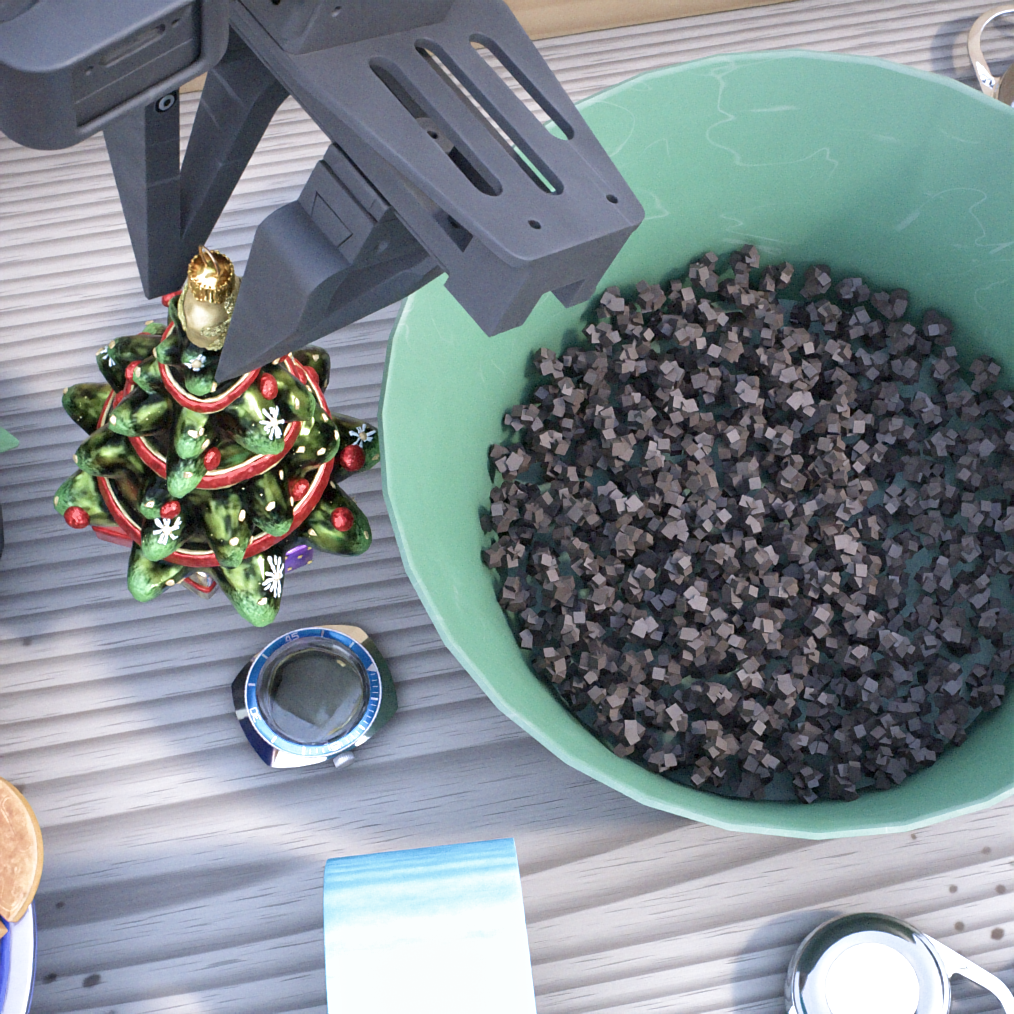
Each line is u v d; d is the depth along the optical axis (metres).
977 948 0.703
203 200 0.564
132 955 0.692
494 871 0.593
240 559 0.629
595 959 0.697
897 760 0.687
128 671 0.719
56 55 0.405
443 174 0.474
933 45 0.800
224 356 0.560
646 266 0.738
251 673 0.710
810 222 0.735
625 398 0.727
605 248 0.494
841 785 0.683
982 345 0.743
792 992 0.682
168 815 0.706
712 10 0.797
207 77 0.555
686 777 0.712
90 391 0.656
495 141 0.489
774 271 0.747
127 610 0.725
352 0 0.472
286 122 0.781
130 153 0.539
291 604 0.728
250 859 0.702
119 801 0.706
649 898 0.704
